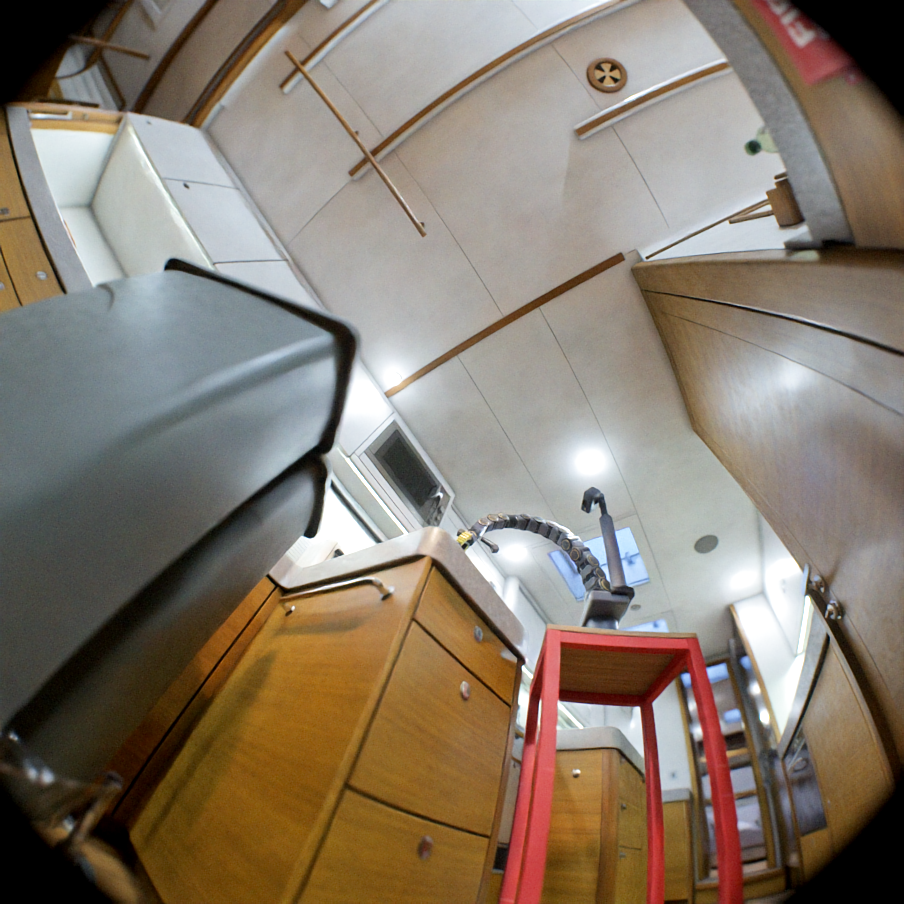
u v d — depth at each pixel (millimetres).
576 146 1105
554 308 1478
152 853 251
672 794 1637
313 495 696
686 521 1819
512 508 2085
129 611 318
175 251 1202
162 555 303
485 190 1291
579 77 941
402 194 1373
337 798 313
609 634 721
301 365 439
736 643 2104
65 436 181
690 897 900
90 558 203
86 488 189
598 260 1323
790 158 268
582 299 1425
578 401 1662
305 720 451
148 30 913
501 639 807
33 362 211
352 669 514
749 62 206
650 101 900
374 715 431
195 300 426
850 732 404
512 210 1310
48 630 164
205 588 419
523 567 2312
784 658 1459
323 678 528
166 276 476
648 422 1612
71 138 729
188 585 391
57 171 808
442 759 477
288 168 1394
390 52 1020
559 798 1002
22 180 471
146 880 220
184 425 278
